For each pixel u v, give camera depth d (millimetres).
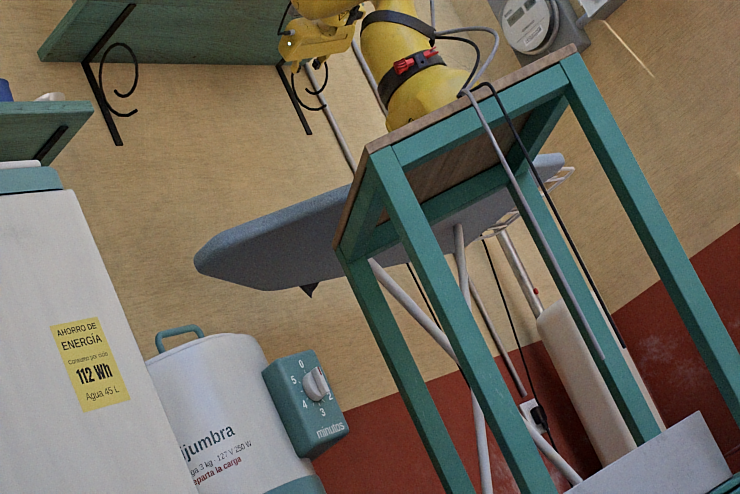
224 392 1785
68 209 1558
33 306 1445
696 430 1884
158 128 2756
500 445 1786
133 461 1440
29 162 1558
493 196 2868
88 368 1458
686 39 3664
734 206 3616
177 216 2661
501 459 3082
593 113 1944
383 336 2149
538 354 3449
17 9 2615
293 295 2812
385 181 1856
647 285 3796
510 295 3496
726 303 3651
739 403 1833
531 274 3640
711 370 1872
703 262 3683
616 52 3799
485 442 2558
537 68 1954
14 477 1317
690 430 1883
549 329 3302
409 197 1853
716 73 3618
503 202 2969
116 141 2631
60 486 1352
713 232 3659
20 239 1479
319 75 3335
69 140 2366
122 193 2574
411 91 2027
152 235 2578
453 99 1983
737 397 1834
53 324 1453
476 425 2584
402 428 2861
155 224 2600
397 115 2072
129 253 2505
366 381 2851
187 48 2874
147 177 2653
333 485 2604
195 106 2888
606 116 1946
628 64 3778
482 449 2546
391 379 2922
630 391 2186
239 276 2357
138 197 2603
